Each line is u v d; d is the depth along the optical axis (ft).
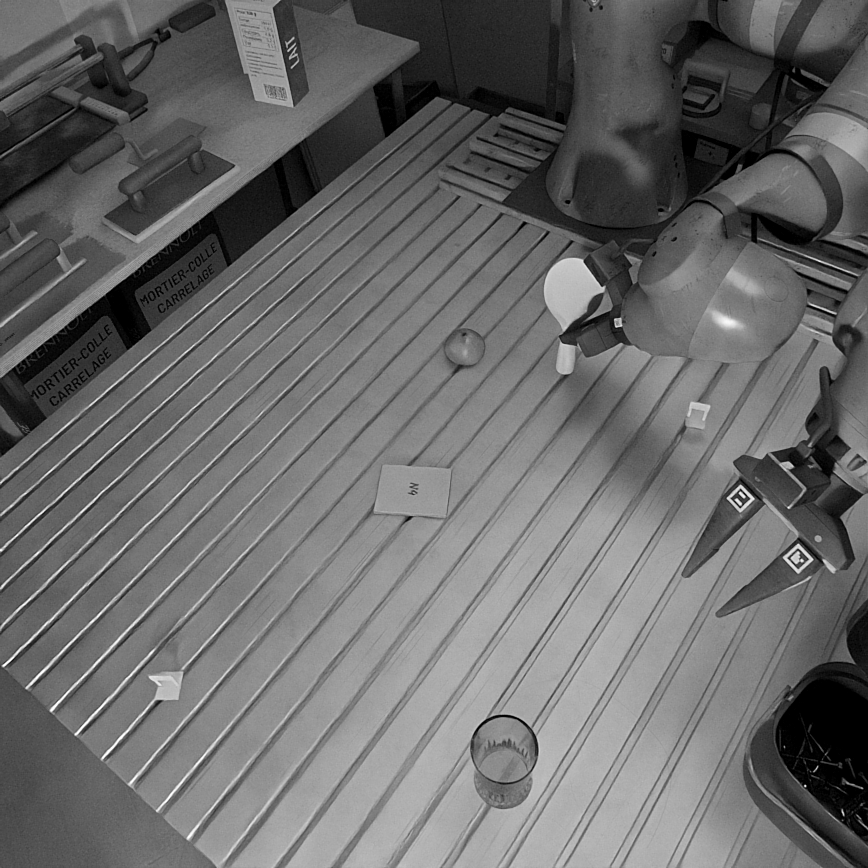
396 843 2.712
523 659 3.073
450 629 3.166
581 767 2.824
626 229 4.285
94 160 4.420
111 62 4.866
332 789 2.834
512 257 4.429
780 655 3.057
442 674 3.057
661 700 2.947
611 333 3.300
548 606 3.196
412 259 4.467
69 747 5.257
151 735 2.979
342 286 4.371
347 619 3.214
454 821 2.743
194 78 5.323
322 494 3.576
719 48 6.722
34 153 4.715
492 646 3.152
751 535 3.329
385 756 2.887
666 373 3.873
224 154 4.766
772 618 3.107
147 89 5.279
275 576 3.347
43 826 4.966
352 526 3.469
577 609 3.181
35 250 3.964
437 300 4.262
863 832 2.629
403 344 4.091
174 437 3.818
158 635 3.218
